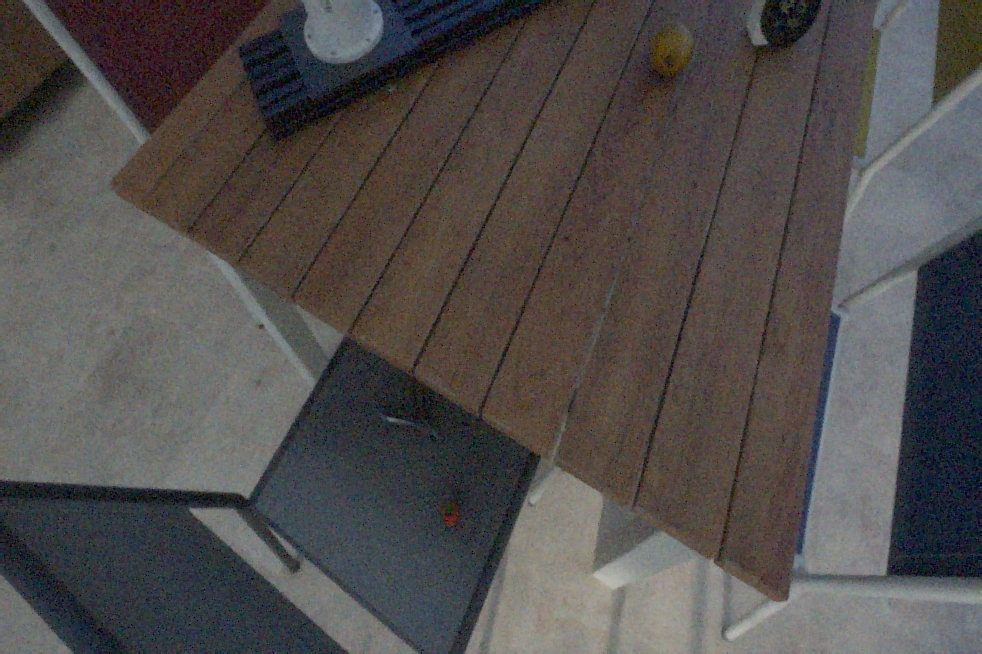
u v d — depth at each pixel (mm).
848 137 697
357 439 858
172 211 678
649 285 610
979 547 536
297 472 840
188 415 1355
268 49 746
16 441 1339
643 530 758
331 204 675
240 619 528
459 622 742
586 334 586
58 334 1468
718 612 1129
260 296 945
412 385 892
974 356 640
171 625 450
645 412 546
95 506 544
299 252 645
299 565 1190
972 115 1714
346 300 614
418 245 644
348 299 614
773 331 581
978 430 593
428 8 779
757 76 751
